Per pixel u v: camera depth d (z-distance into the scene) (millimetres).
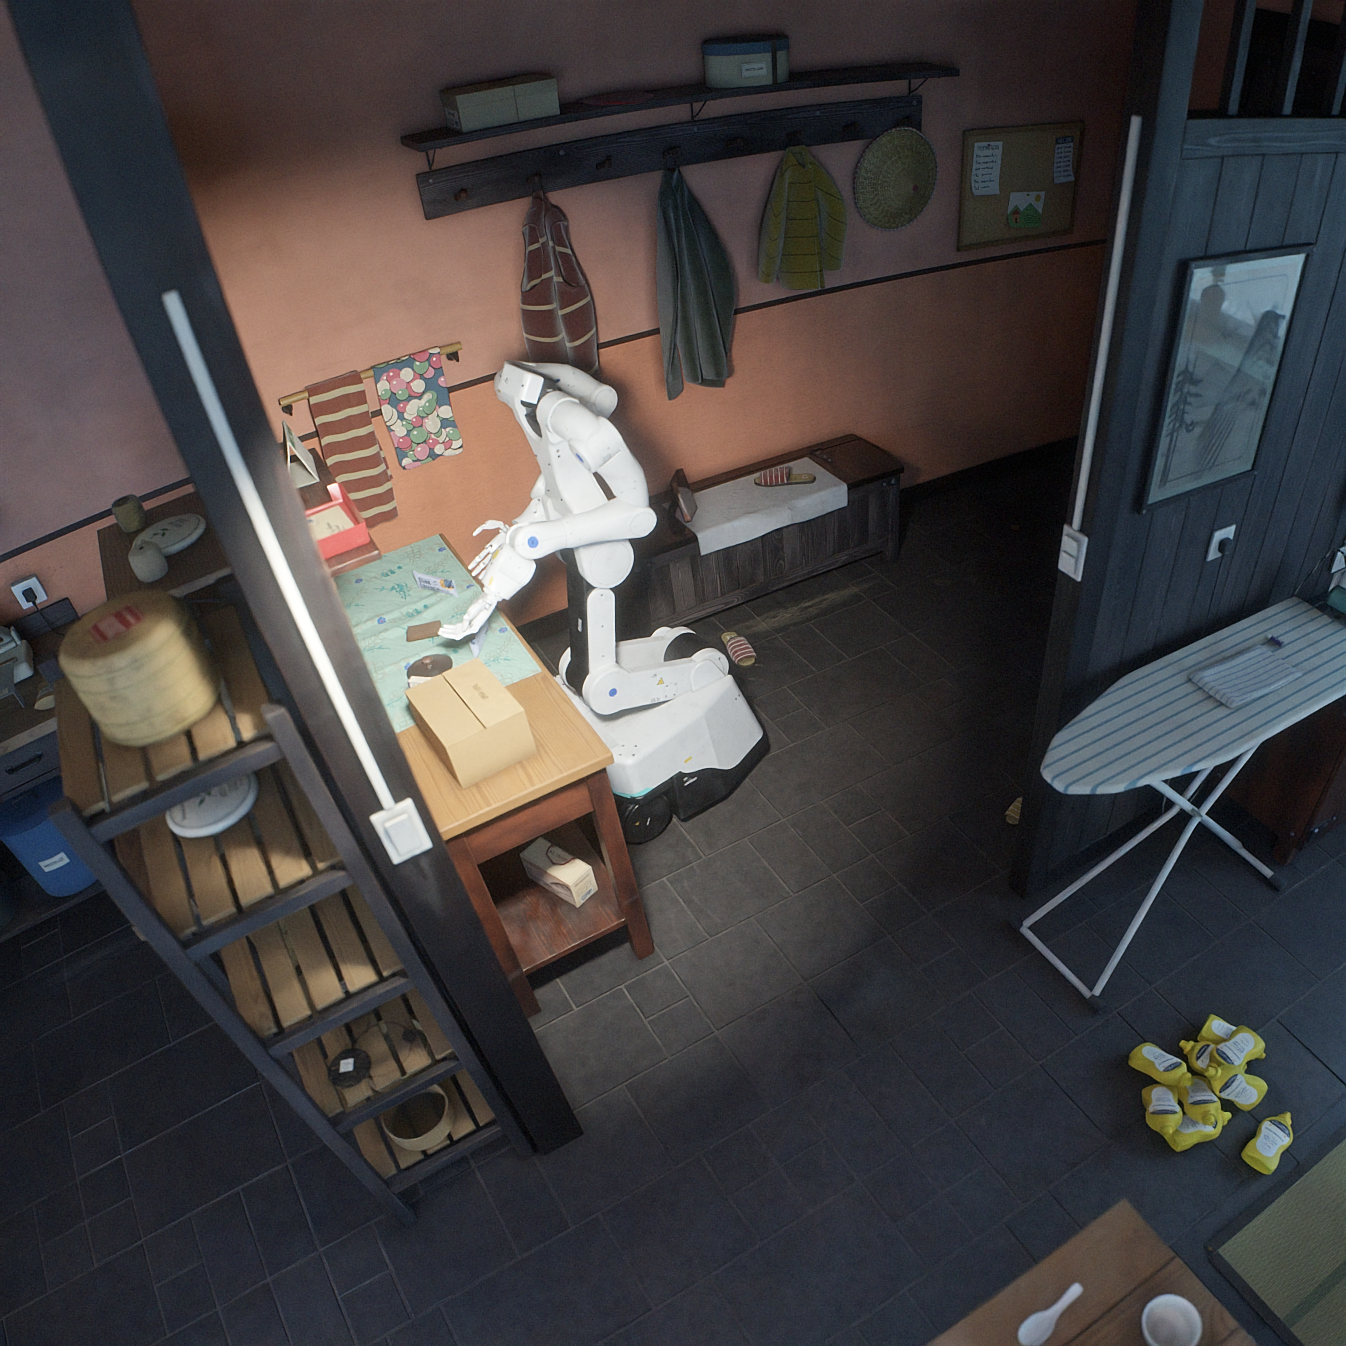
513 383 2235
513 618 3834
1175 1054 2793
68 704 1474
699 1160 2577
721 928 3051
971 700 3736
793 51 2911
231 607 1634
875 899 3129
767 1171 2563
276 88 2184
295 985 1879
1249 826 3355
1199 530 2368
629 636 3970
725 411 3767
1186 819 3369
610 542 2628
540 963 2732
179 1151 2533
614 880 2694
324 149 2369
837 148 3250
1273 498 2464
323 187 2439
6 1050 2706
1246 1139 2629
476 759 2250
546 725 2419
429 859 1725
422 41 2312
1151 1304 1556
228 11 1980
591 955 2980
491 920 2500
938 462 4586
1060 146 3718
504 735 2261
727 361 3621
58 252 2124
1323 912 3124
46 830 2721
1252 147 1627
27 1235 2347
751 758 3401
